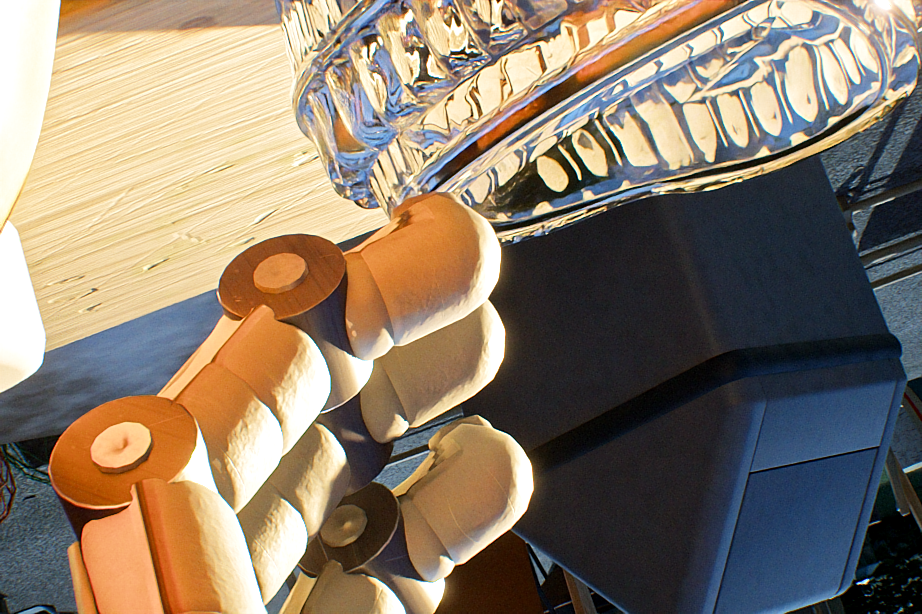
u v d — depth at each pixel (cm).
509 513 18.2
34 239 29.7
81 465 14.4
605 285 187.5
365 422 17.3
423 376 17.3
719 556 182.1
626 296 185.7
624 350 186.1
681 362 181.3
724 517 180.6
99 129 26.4
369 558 17.6
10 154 12.6
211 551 13.6
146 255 32.3
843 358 191.8
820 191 204.1
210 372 15.0
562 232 191.1
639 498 185.6
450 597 432.7
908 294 535.0
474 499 18.0
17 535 441.1
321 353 15.8
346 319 15.8
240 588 13.5
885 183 393.8
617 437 187.0
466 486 18.0
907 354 652.2
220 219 31.8
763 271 188.6
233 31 24.8
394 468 523.0
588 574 190.6
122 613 13.4
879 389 196.4
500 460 18.2
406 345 17.3
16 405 170.1
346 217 34.1
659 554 184.1
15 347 26.3
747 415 177.9
